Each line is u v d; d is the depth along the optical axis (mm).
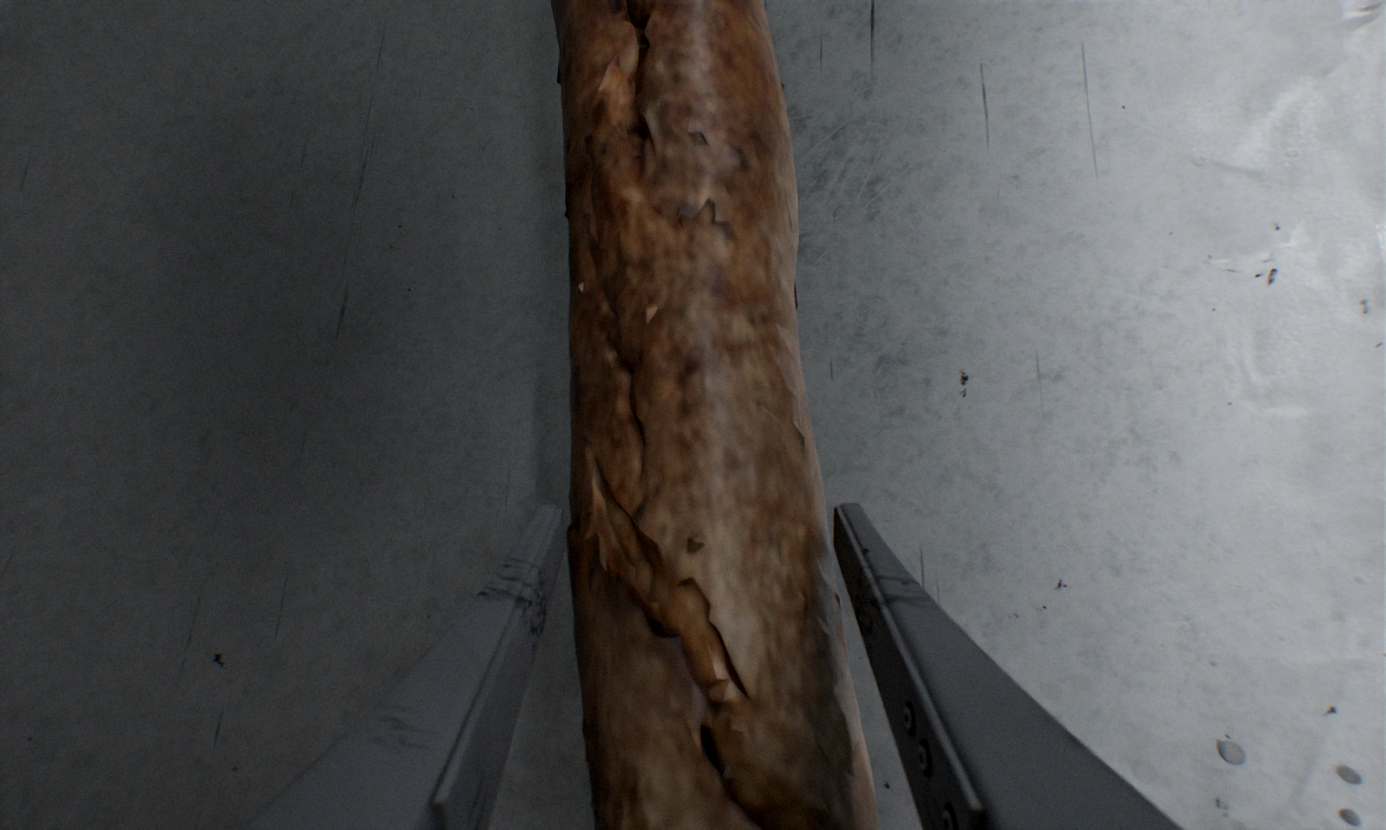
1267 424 174
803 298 202
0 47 281
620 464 154
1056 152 202
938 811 93
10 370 239
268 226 240
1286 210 187
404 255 228
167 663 202
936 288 196
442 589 195
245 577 206
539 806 175
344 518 206
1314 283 181
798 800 130
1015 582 172
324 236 236
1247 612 164
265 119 254
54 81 273
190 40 270
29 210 258
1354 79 194
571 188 188
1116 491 174
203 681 199
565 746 178
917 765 102
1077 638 167
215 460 218
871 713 169
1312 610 162
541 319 214
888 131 213
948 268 197
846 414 190
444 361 215
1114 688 163
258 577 205
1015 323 190
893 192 207
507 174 231
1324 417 172
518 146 233
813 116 218
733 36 185
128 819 192
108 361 235
